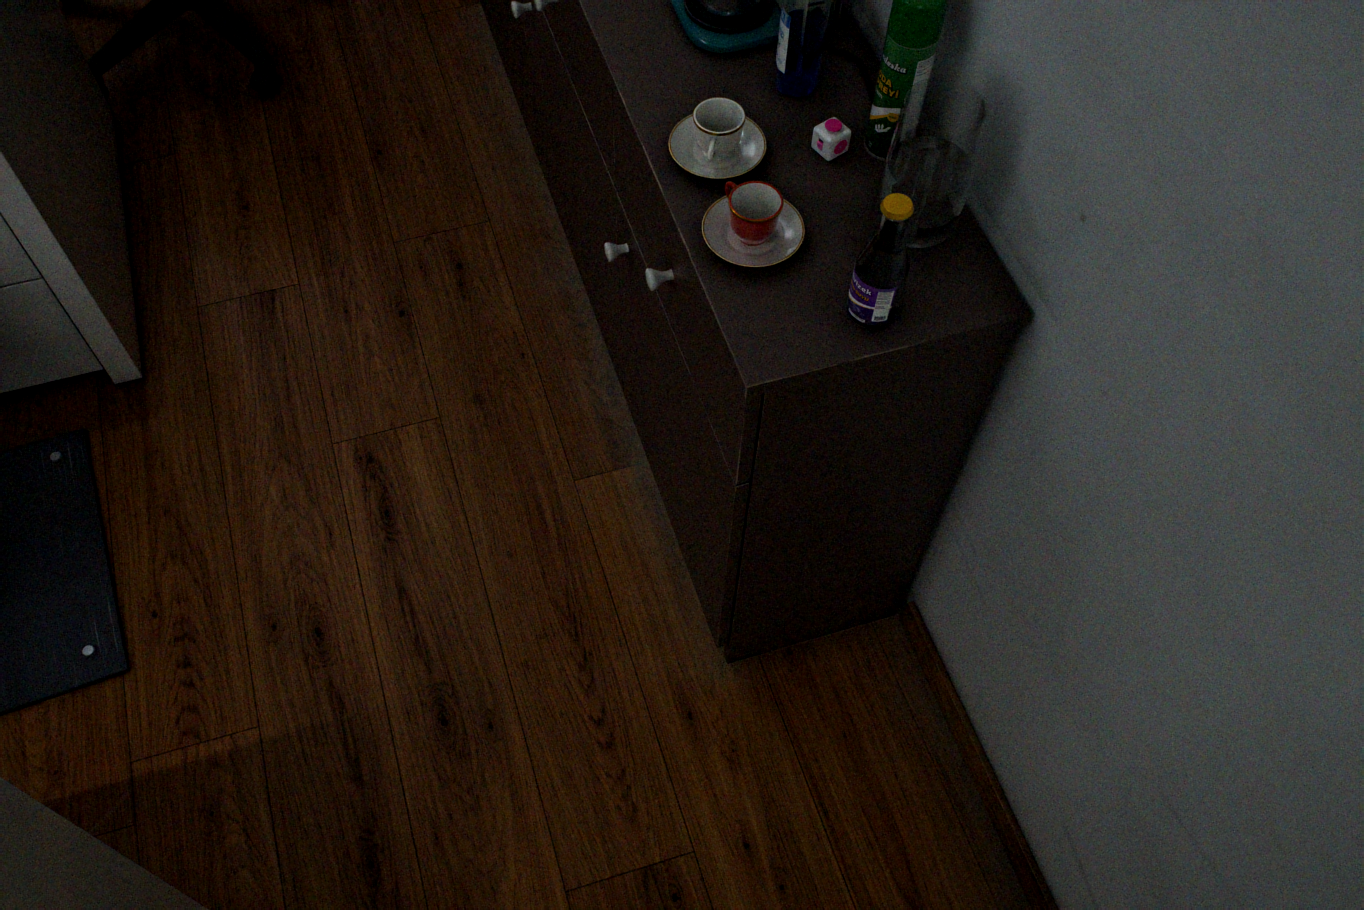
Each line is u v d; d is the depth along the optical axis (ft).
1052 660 4.811
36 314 6.581
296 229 7.872
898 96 4.331
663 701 6.170
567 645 6.333
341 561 6.598
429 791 5.932
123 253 7.558
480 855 5.769
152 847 5.795
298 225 7.891
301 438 7.020
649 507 6.768
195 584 6.529
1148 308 3.561
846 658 6.288
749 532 5.032
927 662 6.142
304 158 8.211
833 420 4.448
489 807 5.889
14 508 6.735
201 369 7.283
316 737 6.078
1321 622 3.175
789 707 6.150
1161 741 4.144
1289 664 3.352
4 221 6.010
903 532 5.516
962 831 5.819
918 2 4.011
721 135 4.417
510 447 6.981
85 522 6.687
